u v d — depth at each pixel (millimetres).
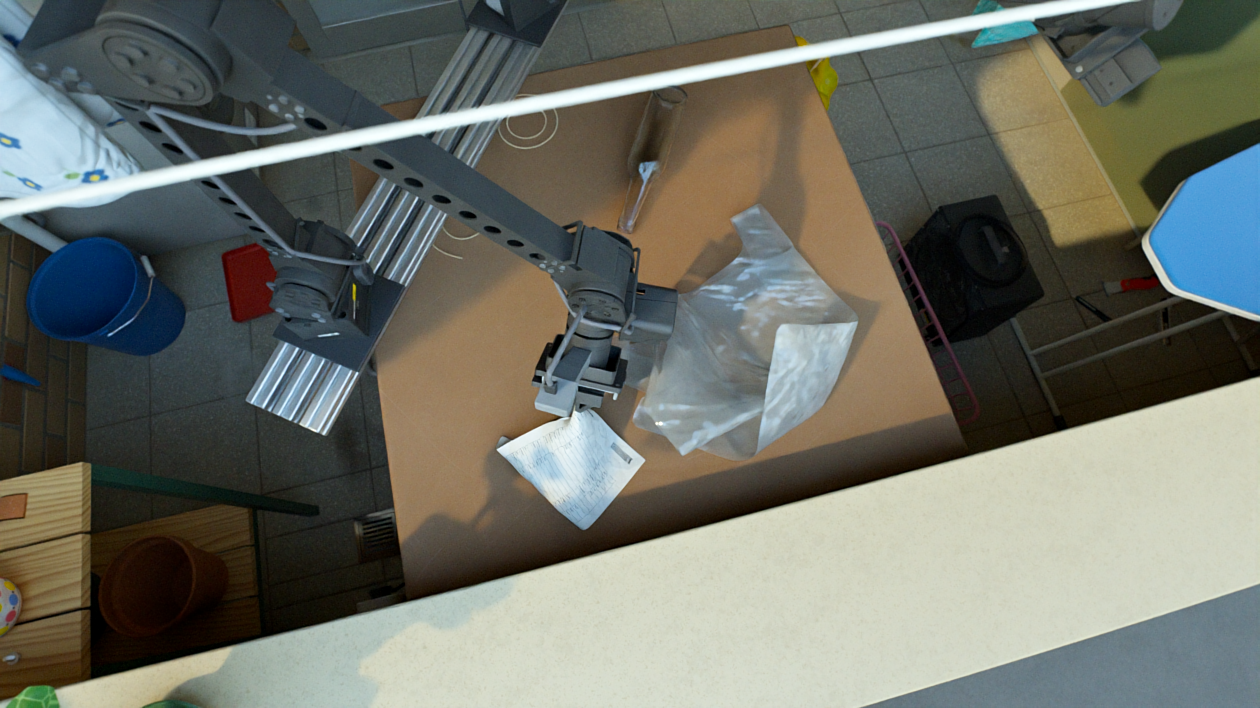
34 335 1666
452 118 246
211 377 1819
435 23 2153
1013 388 1803
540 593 701
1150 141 1774
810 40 2198
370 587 1640
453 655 681
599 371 750
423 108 1012
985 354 1836
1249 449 748
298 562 1659
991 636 685
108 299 1837
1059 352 1837
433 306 938
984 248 1611
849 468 862
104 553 1380
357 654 681
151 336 1760
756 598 698
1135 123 1807
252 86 414
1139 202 1924
